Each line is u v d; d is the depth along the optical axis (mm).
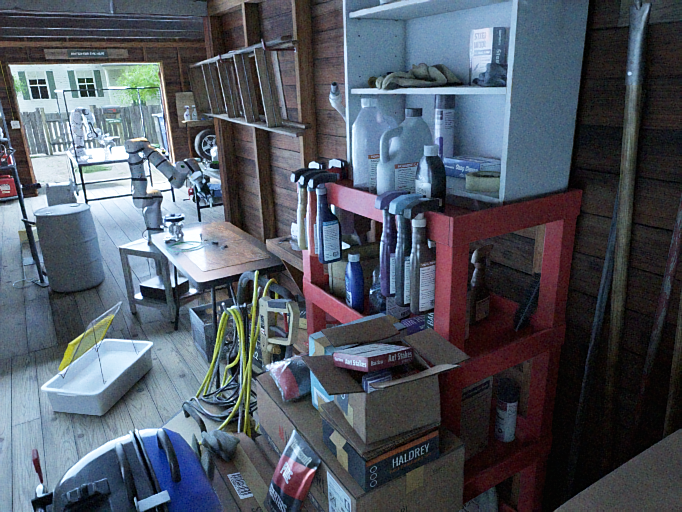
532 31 1158
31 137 14253
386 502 1116
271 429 1473
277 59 2679
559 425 1739
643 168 1331
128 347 3384
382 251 1320
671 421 1316
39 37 8462
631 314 1440
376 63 1770
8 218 7479
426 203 1183
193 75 3633
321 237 1607
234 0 3109
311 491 1288
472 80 1476
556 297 1432
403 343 1218
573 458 1593
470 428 1546
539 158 1284
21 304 4451
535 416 1580
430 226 1207
